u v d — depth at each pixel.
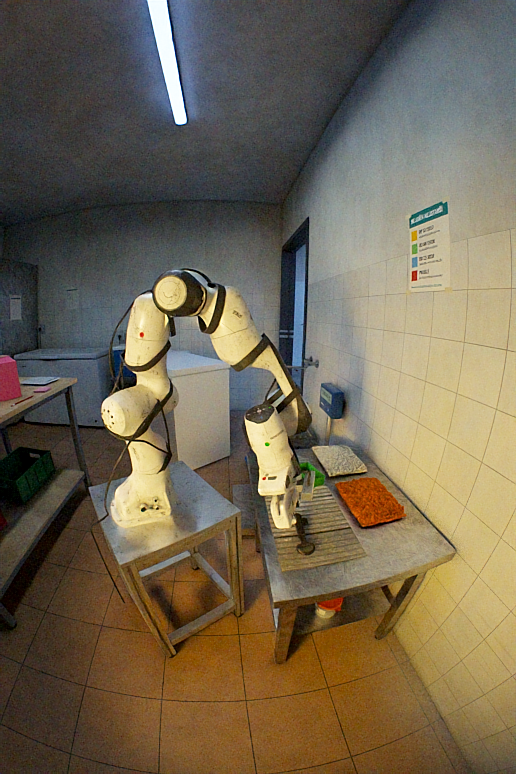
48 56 0.484
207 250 3.055
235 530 0.766
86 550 1.091
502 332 0.505
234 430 2.891
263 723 0.402
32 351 2.571
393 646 0.669
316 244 1.893
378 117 0.863
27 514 0.990
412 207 0.798
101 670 0.494
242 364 0.612
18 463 1.312
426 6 0.297
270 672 0.614
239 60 0.856
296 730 0.372
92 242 2.792
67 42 0.454
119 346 2.707
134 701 0.411
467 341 0.627
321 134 1.564
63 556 0.999
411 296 0.875
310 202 1.974
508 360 0.490
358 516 0.753
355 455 1.146
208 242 3.035
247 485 1.788
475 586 0.463
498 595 0.380
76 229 2.711
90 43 0.521
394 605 0.676
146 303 0.582
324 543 0.664
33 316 2.734
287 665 0.644
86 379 2.498
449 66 0.394
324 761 0.242
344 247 1.417
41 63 0.506
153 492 0.686
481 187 0.485
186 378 1.894
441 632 0.510
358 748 0.272
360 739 0.305
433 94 0.516
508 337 0.488
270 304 3.301
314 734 0.351
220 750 0.287
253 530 1.375
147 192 2.534
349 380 1.417
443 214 0.655
